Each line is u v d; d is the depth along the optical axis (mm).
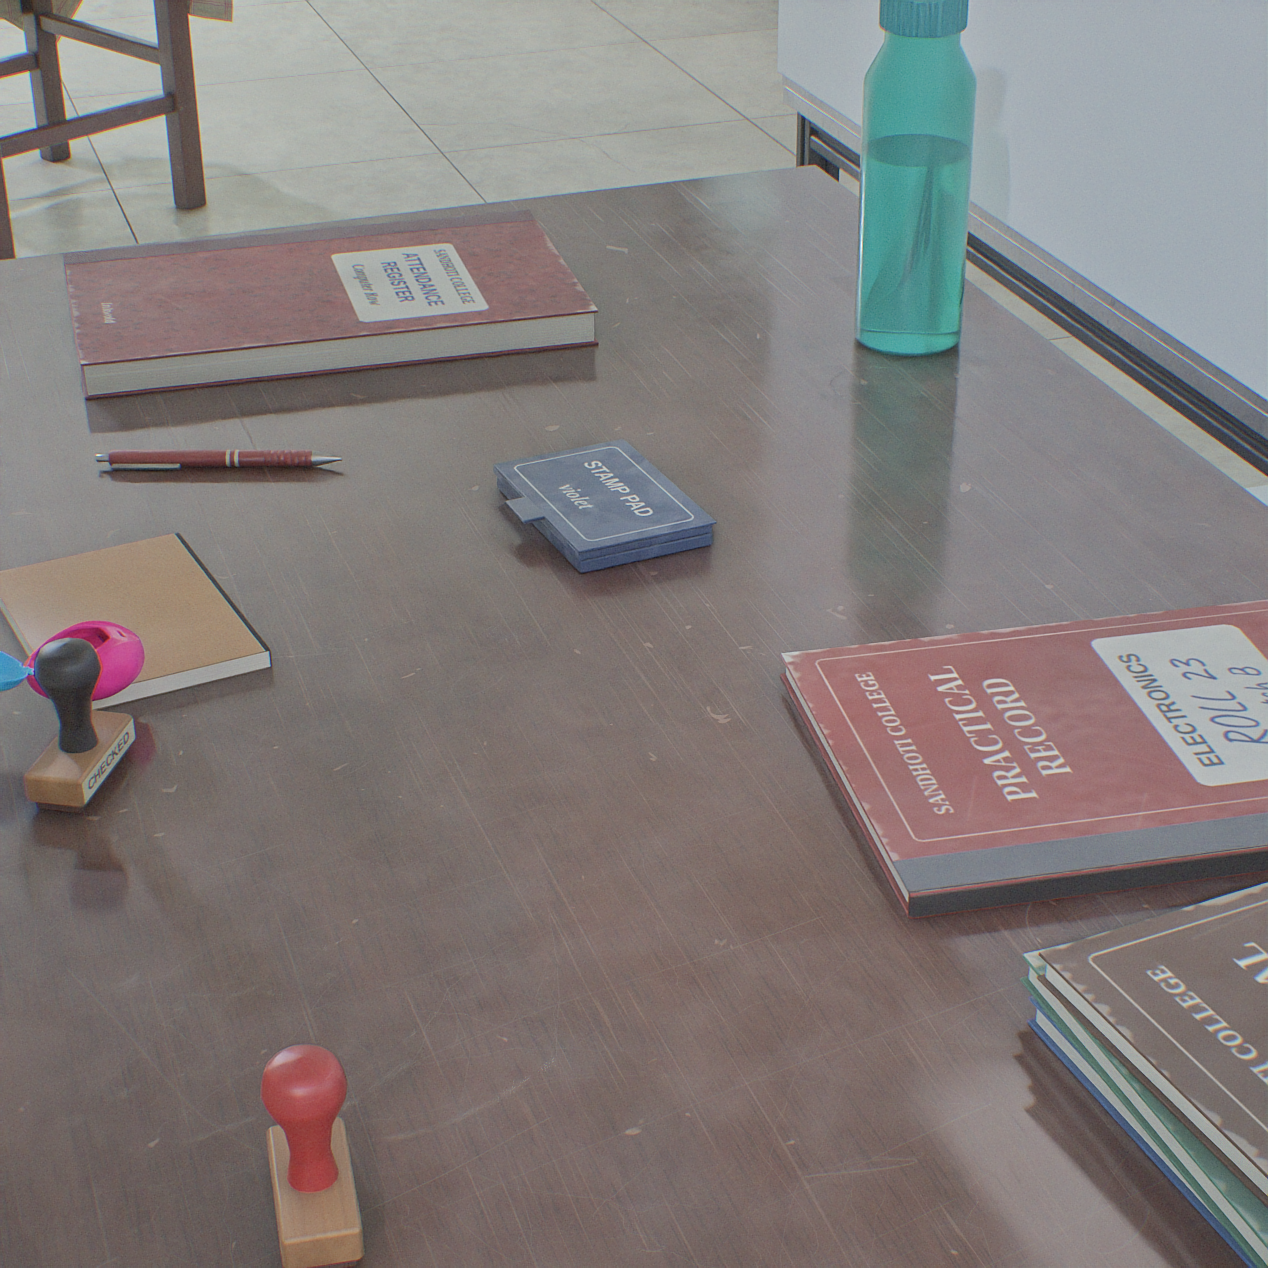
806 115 2132
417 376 1509
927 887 990
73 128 3872
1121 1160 862
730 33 5078
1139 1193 847
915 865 1004
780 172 1865
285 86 4752
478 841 1046
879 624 1218
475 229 1681
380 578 1266
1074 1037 901
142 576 1249
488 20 5189
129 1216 840
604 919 995
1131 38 1577
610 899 1007
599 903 1005
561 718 1138
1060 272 1733
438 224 1690
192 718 1140
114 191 4183
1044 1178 854
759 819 1060
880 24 1455
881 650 1167
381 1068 910
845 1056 915
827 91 2064
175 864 1032
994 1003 943
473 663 1185
